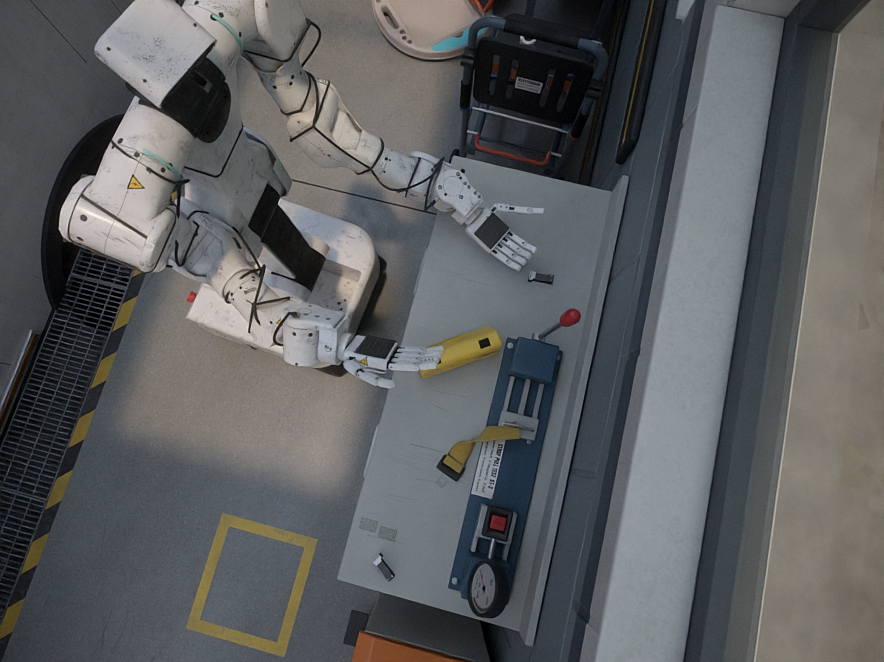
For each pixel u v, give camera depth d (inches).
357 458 85.01
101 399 87.33
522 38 74.41
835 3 33.93
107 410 86.98
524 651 49.34
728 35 37.62
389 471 52.34
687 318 33.84
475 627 66.16
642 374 36.68
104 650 80.21
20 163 77.74
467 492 51.87
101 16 85.42
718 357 33.35
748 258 34.49
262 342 42.15
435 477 52.18
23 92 75.44
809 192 33.73
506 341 54.17
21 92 75.14
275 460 85.12
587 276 55.80
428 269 56.17
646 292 40.28
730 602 29.30
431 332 54.90
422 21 99.67
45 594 81.81
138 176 32.23
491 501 51.21
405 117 96.18
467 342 50.28
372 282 78.69
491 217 53.41
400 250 91.46
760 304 32.42
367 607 80.85
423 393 53.73
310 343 39.96
